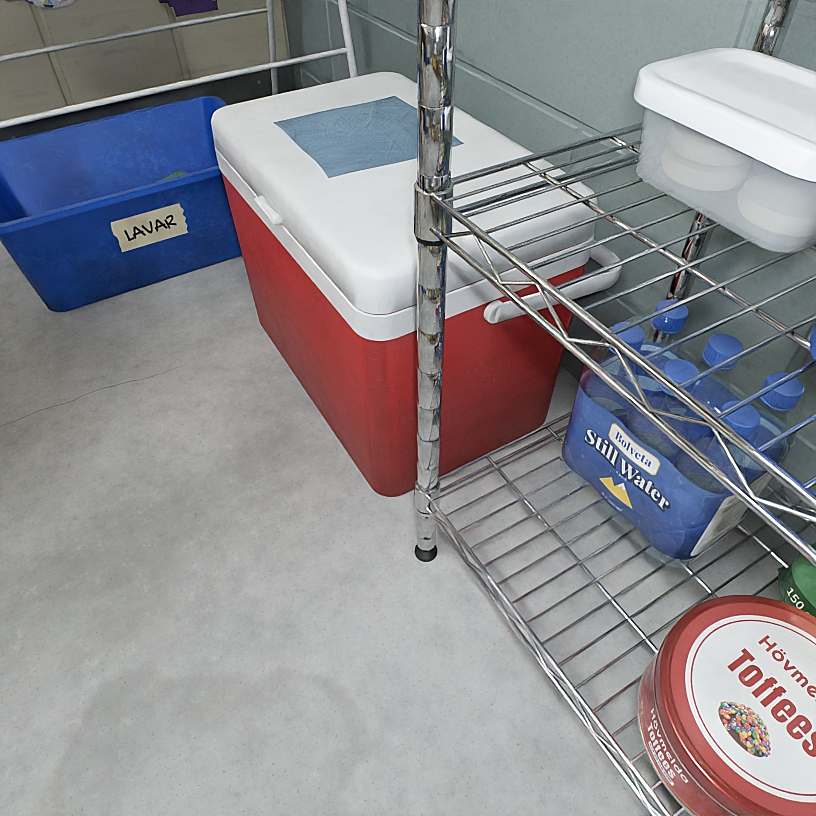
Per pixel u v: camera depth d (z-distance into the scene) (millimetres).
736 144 381
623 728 561
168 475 964
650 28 706
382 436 823
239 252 1362
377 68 1276
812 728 485
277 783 674
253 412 1053
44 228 1106
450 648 775
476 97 1033
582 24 787
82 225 1139
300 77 1639
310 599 822
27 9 1292
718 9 630
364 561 859
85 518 911
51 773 680
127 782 675
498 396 891
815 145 349
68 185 1395
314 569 852
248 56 1582
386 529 894
